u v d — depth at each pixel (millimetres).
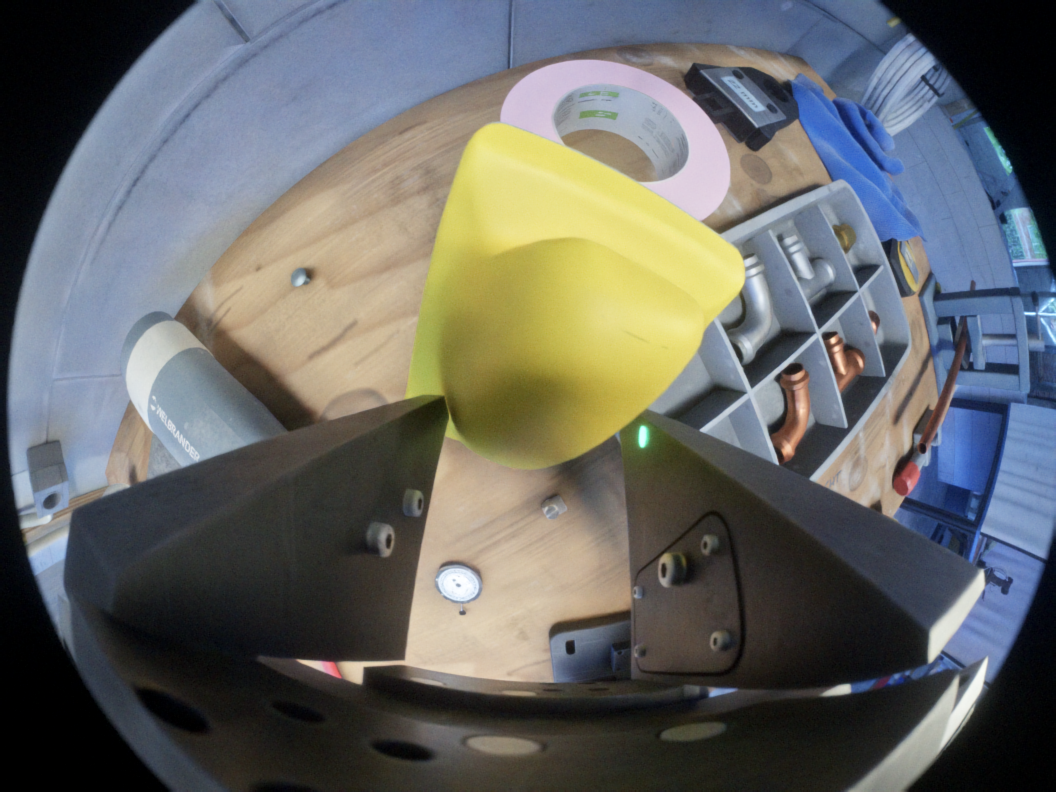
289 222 174
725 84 156
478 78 177
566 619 212
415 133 176
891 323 194
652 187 144
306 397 187
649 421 79
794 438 189
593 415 51
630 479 90
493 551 204
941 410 170
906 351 178
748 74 159
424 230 184
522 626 211
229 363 179
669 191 145
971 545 458
